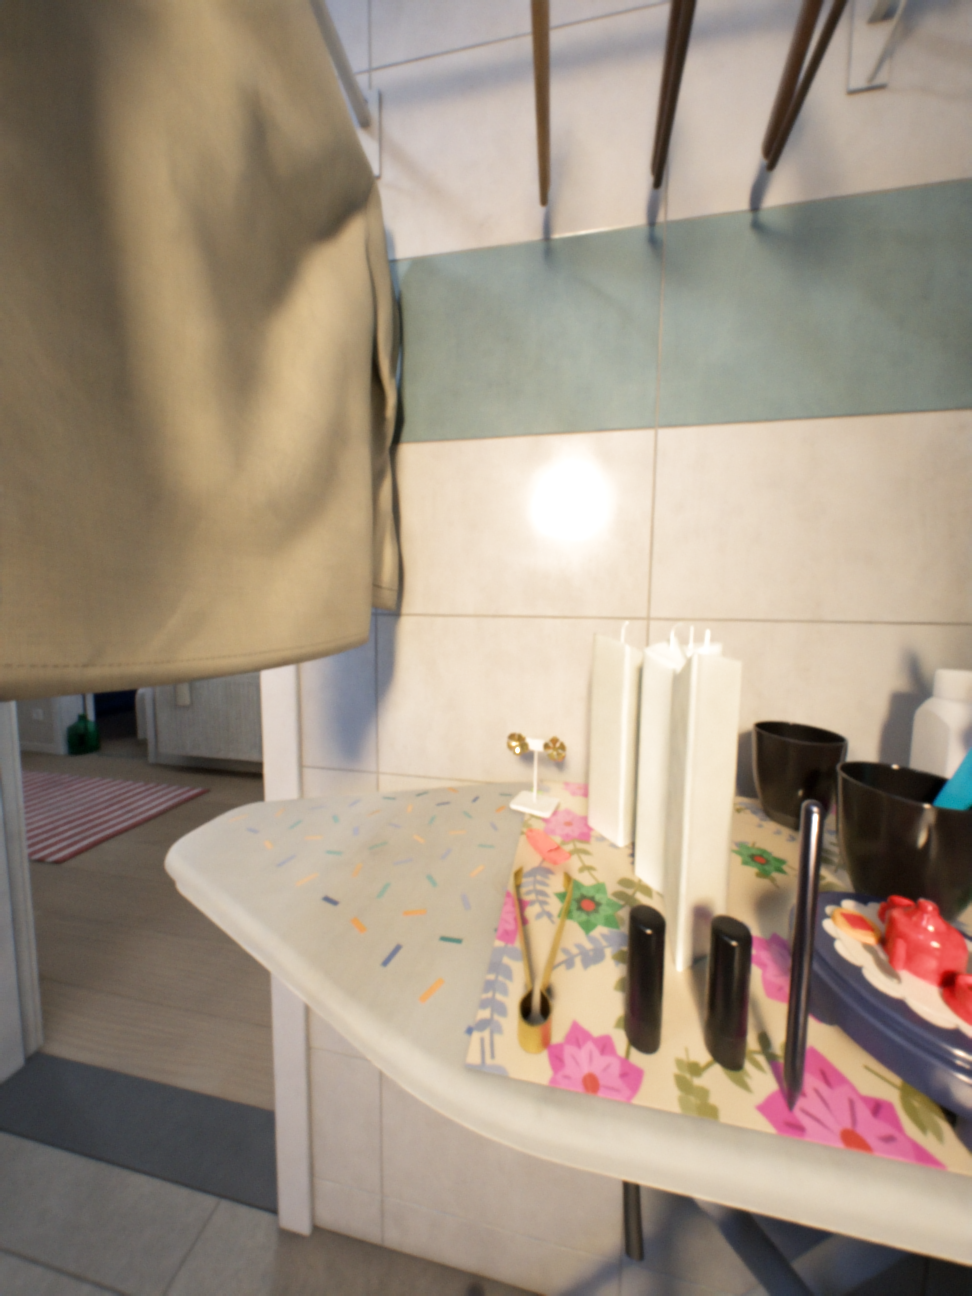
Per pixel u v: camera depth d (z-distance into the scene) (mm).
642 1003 180
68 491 190
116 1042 923
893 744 457
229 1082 848
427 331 512
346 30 501
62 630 182
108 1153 733
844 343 436
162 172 232
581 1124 159
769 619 469
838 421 443
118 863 1574
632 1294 564
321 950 237
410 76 492
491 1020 196
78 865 1558
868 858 263
